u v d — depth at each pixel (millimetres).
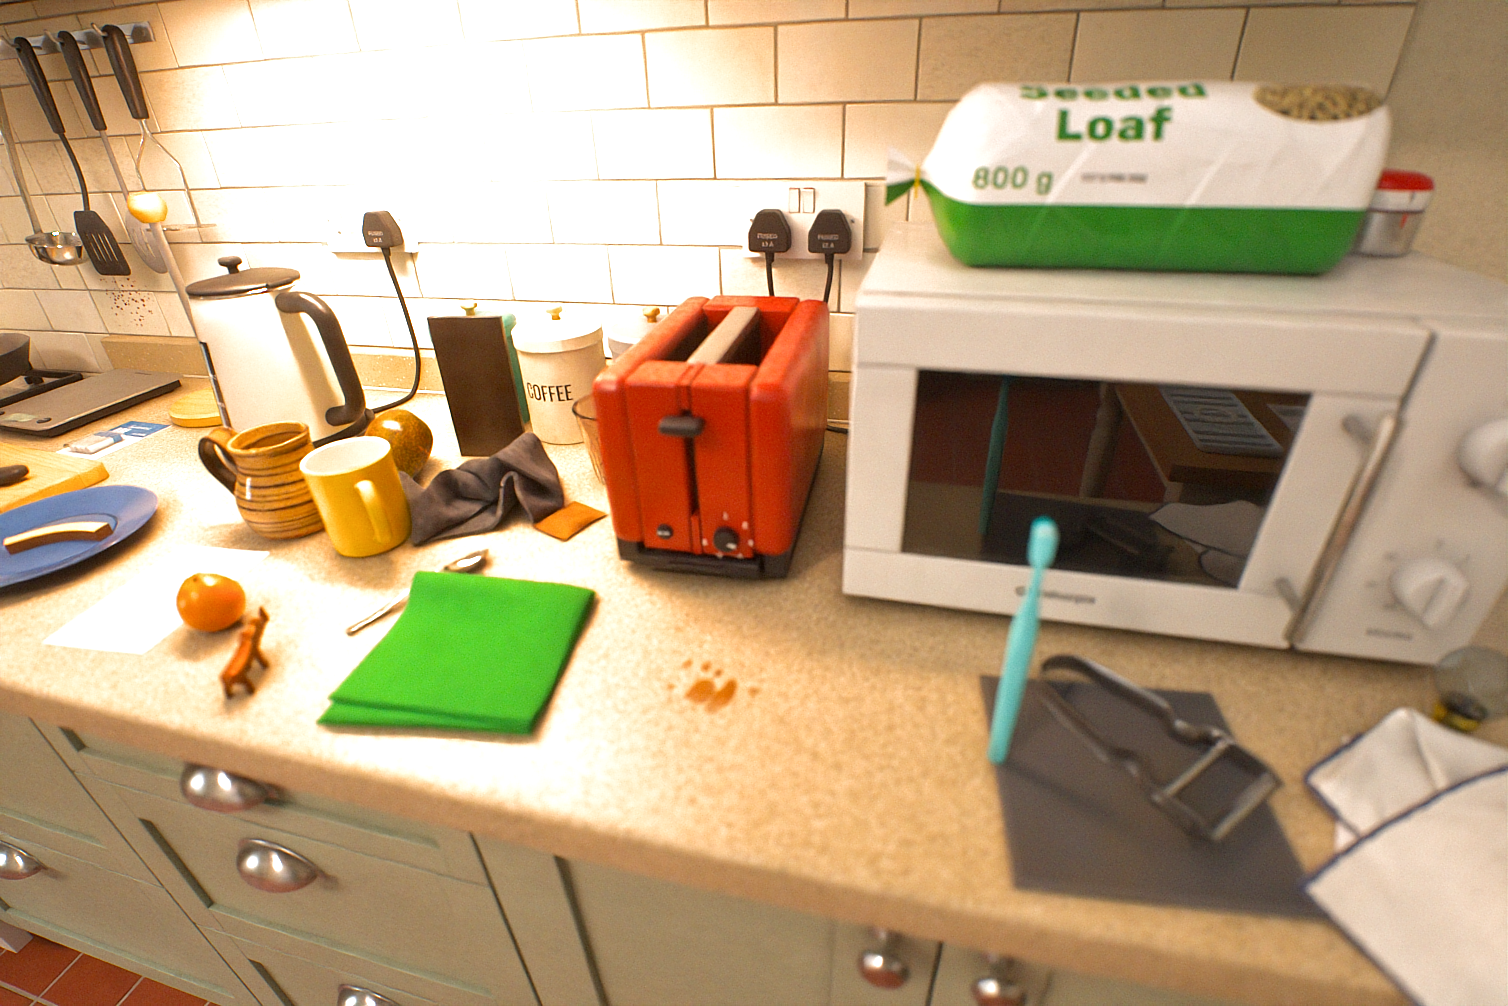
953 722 481
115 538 693
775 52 748
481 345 789
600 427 574
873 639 556
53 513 747
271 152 947
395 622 577
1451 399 402
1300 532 465
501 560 666
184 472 850
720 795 436
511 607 574
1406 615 475
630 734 480
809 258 848
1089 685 502
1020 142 474
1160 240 488
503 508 711
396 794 457
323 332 772
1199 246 486
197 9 871
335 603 615
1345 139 438
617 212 876
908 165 537
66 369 1270
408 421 790
